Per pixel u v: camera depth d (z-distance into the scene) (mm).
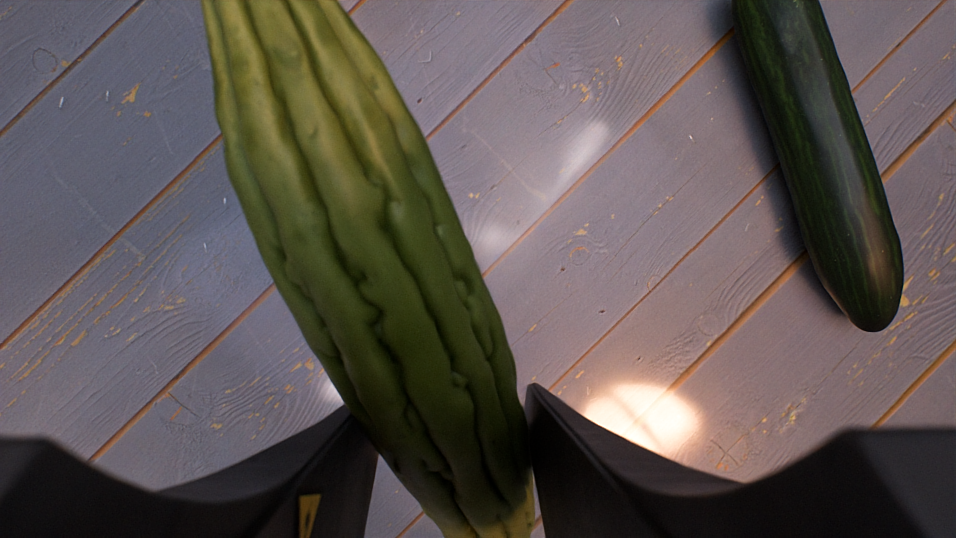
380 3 262
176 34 256
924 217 292
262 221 78
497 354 102
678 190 278
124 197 258
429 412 94
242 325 265
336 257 78
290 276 83
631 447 86
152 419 265
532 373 278
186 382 265
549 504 114
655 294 280
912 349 295
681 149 277
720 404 289
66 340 260
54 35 252
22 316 258
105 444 264
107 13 253
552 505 111
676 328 282
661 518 59
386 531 276
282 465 78
